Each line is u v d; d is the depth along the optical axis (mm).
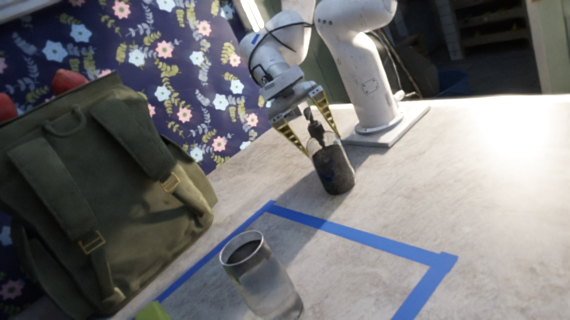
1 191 613
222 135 1192
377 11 736
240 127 1228
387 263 548
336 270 580
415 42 2770
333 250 622
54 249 664
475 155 677
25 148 613
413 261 530
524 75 2618
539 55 1715
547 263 442
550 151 603
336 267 585
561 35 1092
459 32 3255
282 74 732
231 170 1120
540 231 483
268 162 1053
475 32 3228
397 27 2977
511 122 717
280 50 829
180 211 806
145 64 1039
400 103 1020
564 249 448
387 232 604
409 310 466
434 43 3887
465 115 813
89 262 689
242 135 1234
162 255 782
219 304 628
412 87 1924
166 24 1063
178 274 760
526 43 3060
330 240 647
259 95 1260
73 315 706
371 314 485
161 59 1063
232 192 985
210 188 898
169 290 724
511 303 420
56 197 621
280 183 911
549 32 1109
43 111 643
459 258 501
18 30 869
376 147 860
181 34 1091
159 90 1066
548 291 414
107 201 709
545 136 640
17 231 673
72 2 927
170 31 1072
